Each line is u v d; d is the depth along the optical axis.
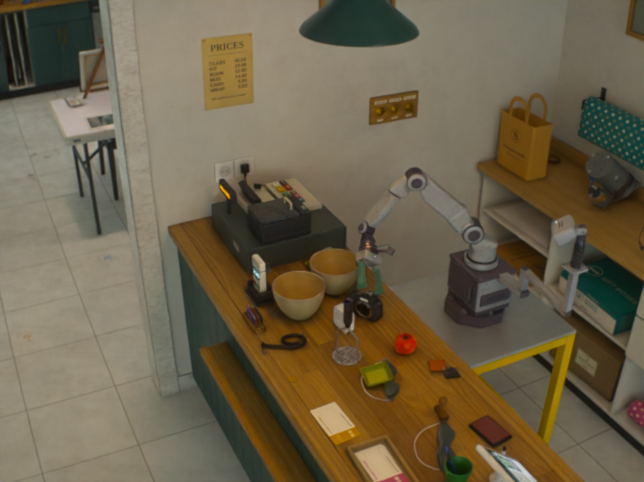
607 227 3.265
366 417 2.242
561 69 3.775
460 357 2.639
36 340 3.995
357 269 2.718
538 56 3.693
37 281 4.482
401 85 3.412
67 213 5.211
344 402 2.297
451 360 2.467
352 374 2.408
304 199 3.102
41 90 7.337
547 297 2.447
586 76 3.629
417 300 2.933
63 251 4.782
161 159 3.056
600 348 3.420
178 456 3.309
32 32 6.965
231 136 3.151
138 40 2.778
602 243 3.147
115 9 2.665
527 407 3.587
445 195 2.586
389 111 3.431
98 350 3.935
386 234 3.797
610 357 3.374
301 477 2.293
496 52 3.564
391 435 2.178
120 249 4.804
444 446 2.123
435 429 2.198
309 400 2.304
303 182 3.425
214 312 2.938
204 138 3.099
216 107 3.053
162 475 3.211
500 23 3.492
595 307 3.357
